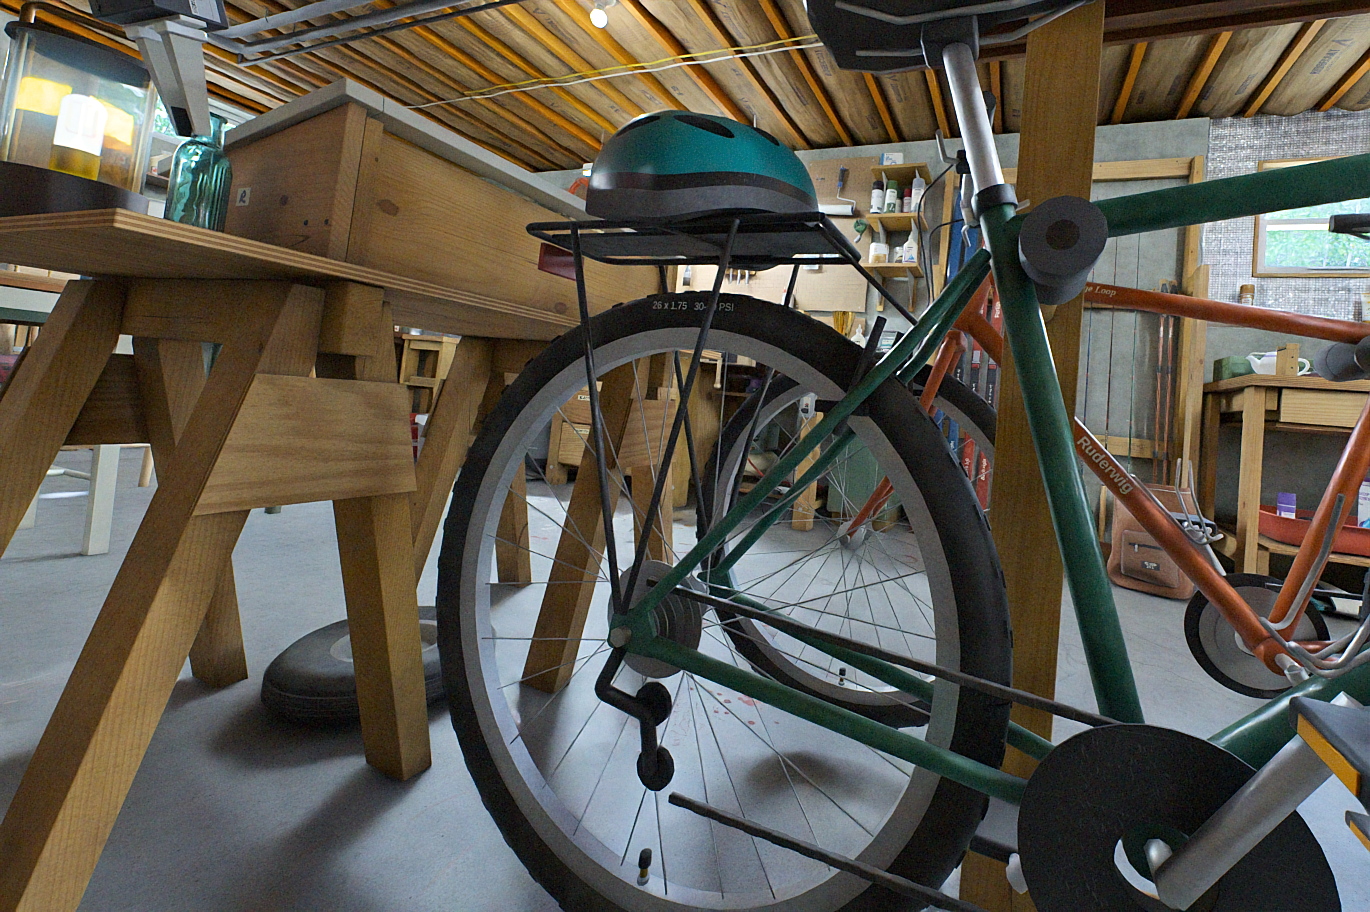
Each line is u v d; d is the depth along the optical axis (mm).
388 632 725
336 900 583
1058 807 365
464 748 591
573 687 1033
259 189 682
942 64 507
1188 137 2649
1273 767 308
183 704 877
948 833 416
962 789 415
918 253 3046
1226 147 2689
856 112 2942
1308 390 1923
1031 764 608
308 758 785
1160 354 2502
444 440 1281
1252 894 326
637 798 769
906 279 3079
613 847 684
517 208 870
